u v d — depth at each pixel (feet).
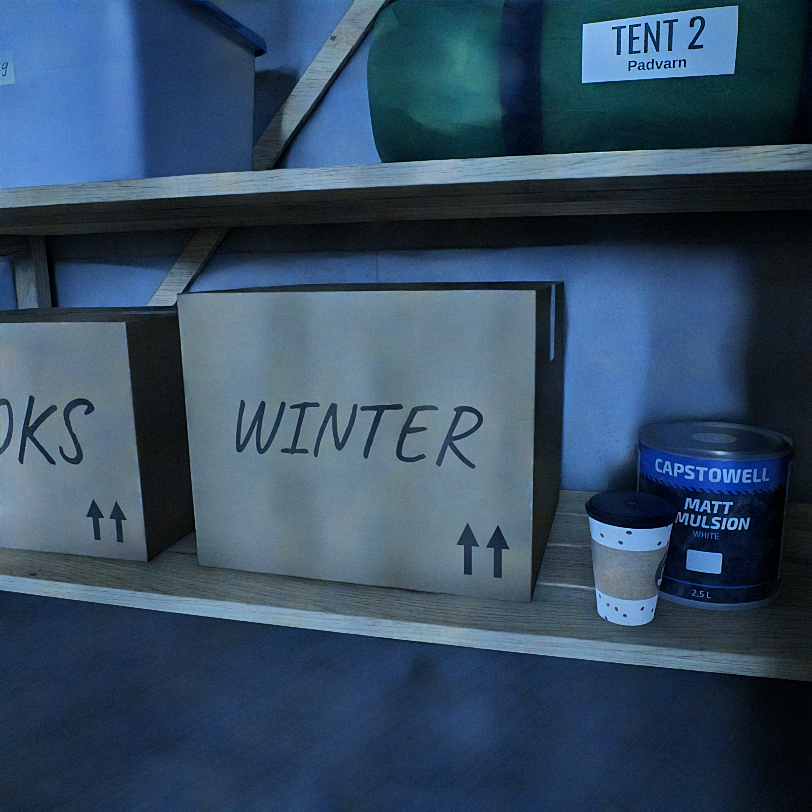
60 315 3.061
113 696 2.653
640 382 3.434
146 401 2.704
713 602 2.273
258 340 2.450
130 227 3.531
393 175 1.993
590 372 3.484
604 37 1.965
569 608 2.316
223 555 2.662
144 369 2.686
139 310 3.306
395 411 2.356
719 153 1.779
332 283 3.506
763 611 2.257
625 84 1.980
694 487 2.234
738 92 1.927
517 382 2.228
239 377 2.497
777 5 1.835
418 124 2.164
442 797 2.118
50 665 2.866
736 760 2.238
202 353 2.523
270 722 2.492
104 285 4.061
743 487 2.190
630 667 2.791
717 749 2.294
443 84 2.076
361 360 2.356
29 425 2.749
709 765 2.221
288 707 2.579
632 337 3.403
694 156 1.795
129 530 2.734
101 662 2.889
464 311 2.229
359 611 2.325
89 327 2.603
